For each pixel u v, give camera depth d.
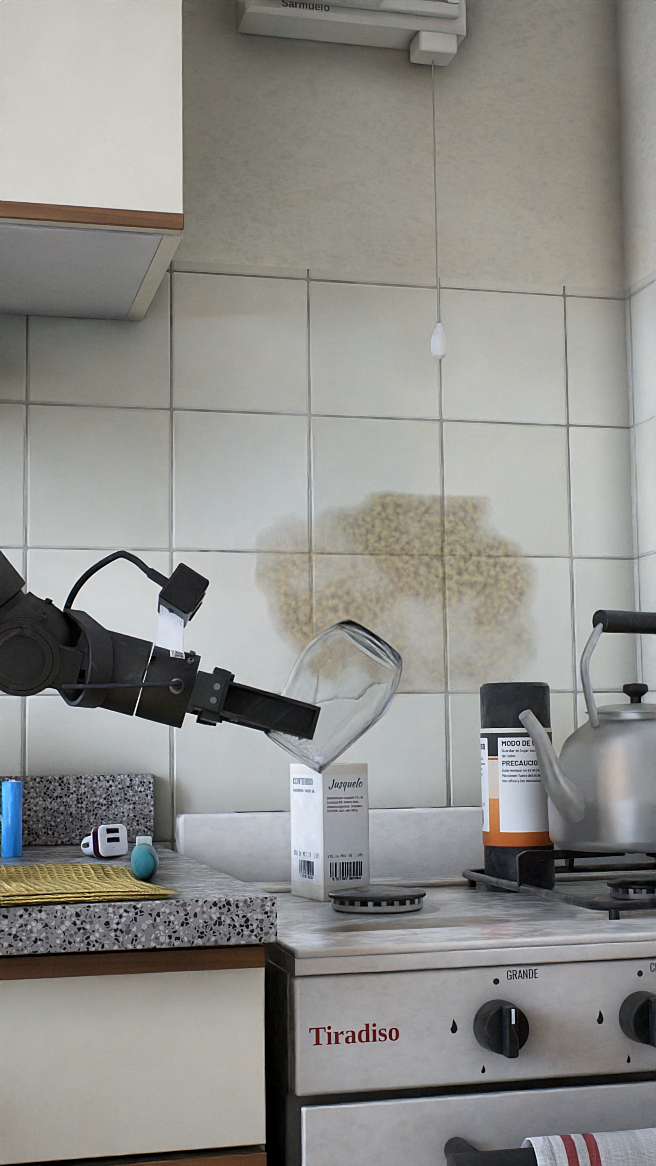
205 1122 1.009
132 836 1.563
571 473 1.748
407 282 1.721
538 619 1.720
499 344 1.742
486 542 1.714
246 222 1.682
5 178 1.317
